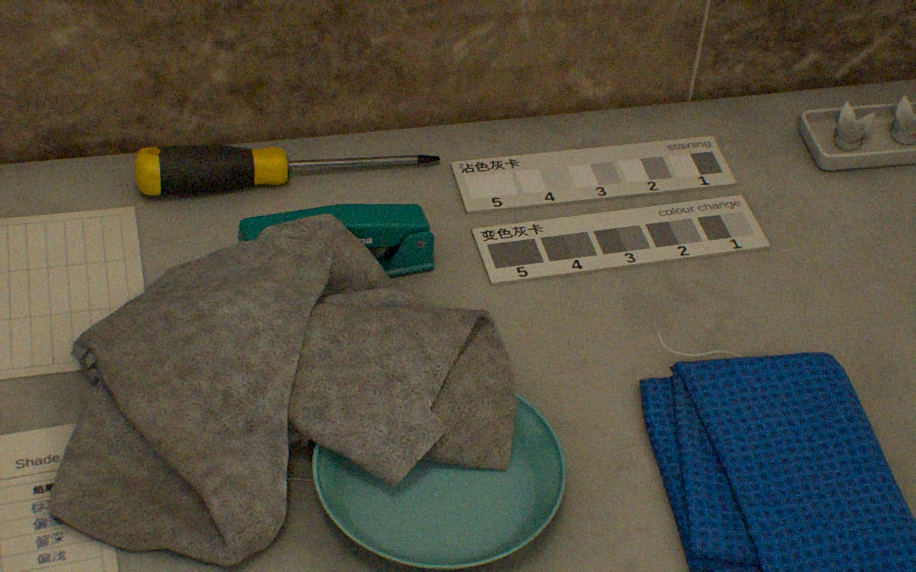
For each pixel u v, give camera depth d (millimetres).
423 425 935
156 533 901
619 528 940
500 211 1134
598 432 992
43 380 998
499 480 954
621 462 976
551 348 1041
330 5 1115
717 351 1047
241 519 895
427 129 1195
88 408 960
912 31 1248
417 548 915
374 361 952
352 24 1130
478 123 1204
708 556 917
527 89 1204
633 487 963
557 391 1015
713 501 945
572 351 1040
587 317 1063
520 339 1045
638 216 1135
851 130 1205
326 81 1159
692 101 1238
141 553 909
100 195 1122
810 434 975
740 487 943
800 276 1103
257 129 1176
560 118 1214
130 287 1058
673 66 1220
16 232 1089
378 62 1157
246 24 1111
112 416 952
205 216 1113
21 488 936
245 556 897
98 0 1074
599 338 1050
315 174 1152
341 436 927
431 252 1076
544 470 952
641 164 1177
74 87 1117
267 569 906
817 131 1213
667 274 1097
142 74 1122
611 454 980
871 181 1180
